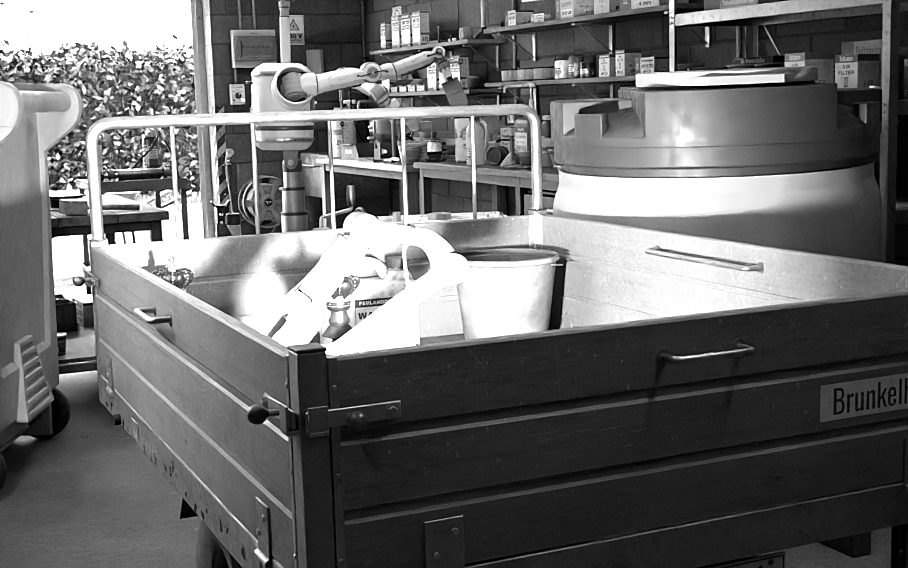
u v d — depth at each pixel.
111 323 3.026
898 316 2.131
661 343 1.941
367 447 1.760
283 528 1.835
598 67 6.337
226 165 8.829
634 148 3.492
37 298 4.595
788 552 3.424
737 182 3.425
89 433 4.889
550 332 1.865
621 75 5.733
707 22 4.812
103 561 3.505
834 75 4.718
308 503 1.733
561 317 3.644
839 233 3.501
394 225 2.798
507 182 5.891
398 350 1.766
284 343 2.723
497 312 3.357
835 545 2.246
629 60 5.703
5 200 4.244
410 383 1.776
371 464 1.766
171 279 3.122
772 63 4.883
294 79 6.391
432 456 1.803
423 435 1.794
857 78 4.220
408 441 1.785
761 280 2.810
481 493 1.847
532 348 1.849
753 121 3.379
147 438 2.733
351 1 9.116
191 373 2.292
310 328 2.755
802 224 3.443
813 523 2.108
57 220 4.937
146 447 2.753
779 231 3.430
